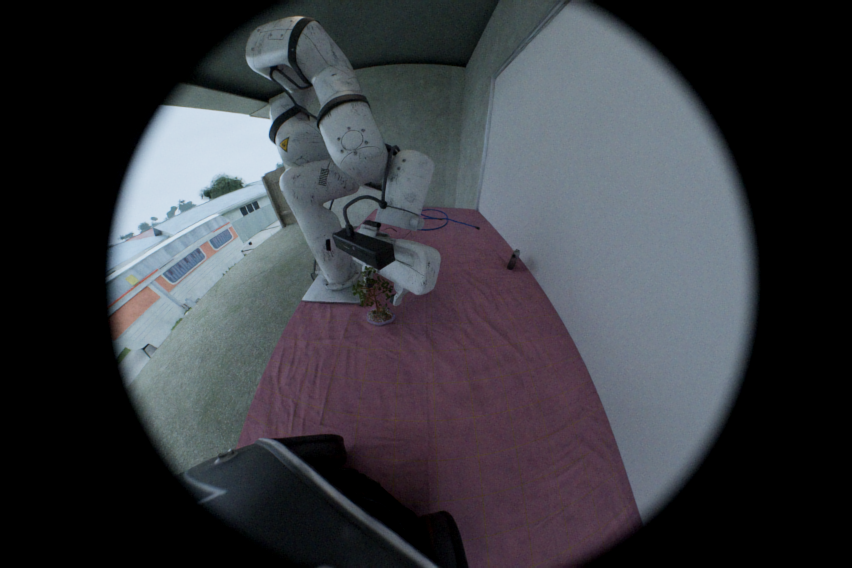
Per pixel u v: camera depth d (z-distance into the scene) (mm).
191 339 569
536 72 184
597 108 110
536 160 347
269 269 1565
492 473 116
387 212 207
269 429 118
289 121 135
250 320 945
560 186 286
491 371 241
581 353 241
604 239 196
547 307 352
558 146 248
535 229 422
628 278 151
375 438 154
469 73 838
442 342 287
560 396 189
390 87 1041
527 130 338
